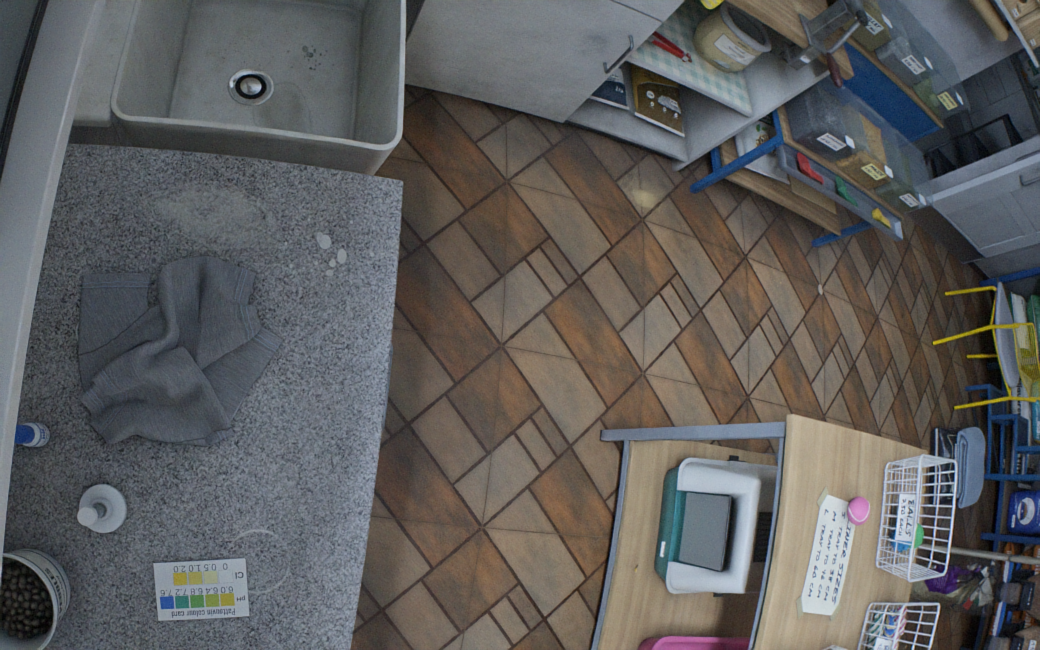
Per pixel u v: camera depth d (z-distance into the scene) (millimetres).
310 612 760
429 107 1663
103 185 779
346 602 761
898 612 812
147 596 760
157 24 901
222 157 781
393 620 1611
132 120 783
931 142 1697
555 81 1381
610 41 1140
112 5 790
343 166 862
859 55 869
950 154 1699
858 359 1642
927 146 1695
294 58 1104
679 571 1307
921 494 845
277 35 1106
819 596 836
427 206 1651
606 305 1643
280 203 778
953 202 1310
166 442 767
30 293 348
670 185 1659
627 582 1445
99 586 761
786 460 861
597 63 1244
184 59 1104
